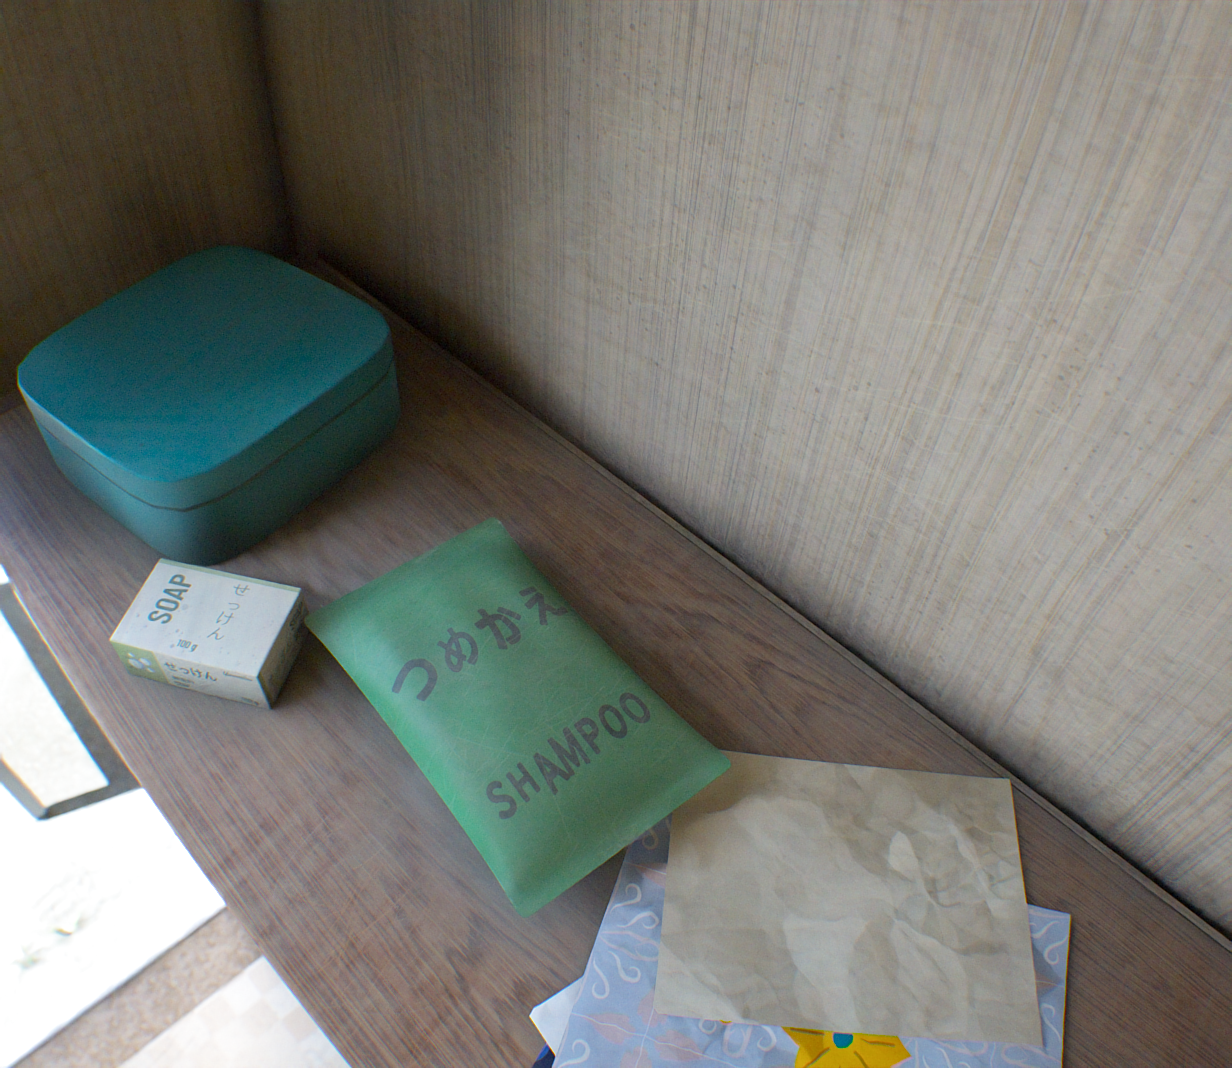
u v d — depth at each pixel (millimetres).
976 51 323
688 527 618
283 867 446
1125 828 467
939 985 420
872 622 534
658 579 580
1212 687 386
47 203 638
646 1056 394
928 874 458
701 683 532
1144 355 338
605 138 485
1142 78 286
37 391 553
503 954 426
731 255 467
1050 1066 395
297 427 558
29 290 665
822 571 543
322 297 628
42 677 1900
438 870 451
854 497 494
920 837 473
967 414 414
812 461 503
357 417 603
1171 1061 398
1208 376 323
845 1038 402
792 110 395
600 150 493
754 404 512
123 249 706
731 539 591
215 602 507
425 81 568
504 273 618
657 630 554
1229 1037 405
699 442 564
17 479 605
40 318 685
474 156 574
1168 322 324
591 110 481
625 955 425
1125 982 425
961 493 439
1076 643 433
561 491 624
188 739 488
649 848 463
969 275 376
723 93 416
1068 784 483
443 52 541
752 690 530
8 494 595
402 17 550
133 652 490
